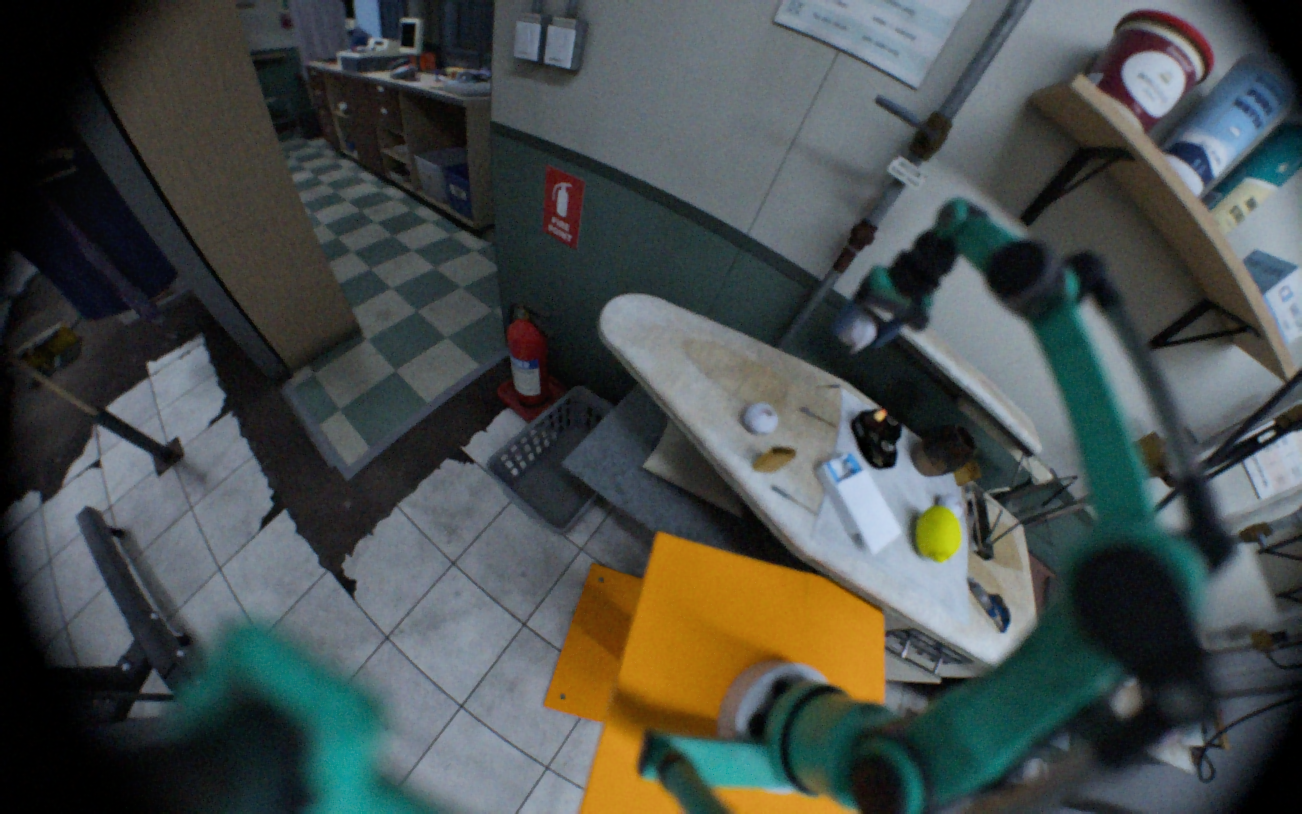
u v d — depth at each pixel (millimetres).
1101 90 175
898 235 521
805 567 691
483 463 1162
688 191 670
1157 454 341
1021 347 501
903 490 504
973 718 116
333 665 53
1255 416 128
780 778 199
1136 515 90
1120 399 415
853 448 522
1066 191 294
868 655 373
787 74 431
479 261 1818
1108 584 75
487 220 1908
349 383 1114
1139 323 335
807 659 353
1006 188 372
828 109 442
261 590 604
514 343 1050
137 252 475
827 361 775
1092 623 76
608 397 1373
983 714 112
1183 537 74
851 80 393
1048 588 498
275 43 1562
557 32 487
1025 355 503
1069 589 97
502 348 1501
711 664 323
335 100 1733
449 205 1937
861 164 477
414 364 1284
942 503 490
